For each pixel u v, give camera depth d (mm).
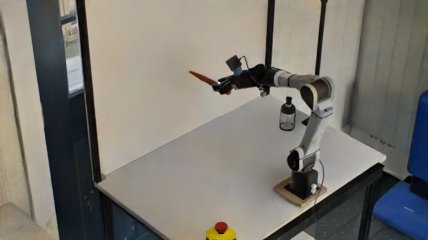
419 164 3637
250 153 2826
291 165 2553
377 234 3668
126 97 2618
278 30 3357
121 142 2694
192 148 2848
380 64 3842
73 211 2922
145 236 3305
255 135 2922
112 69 2517
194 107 2894
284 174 2724
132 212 2557
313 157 2556
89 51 2389
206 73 2860
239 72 2631
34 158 2642
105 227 2792
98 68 2473
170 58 2689
